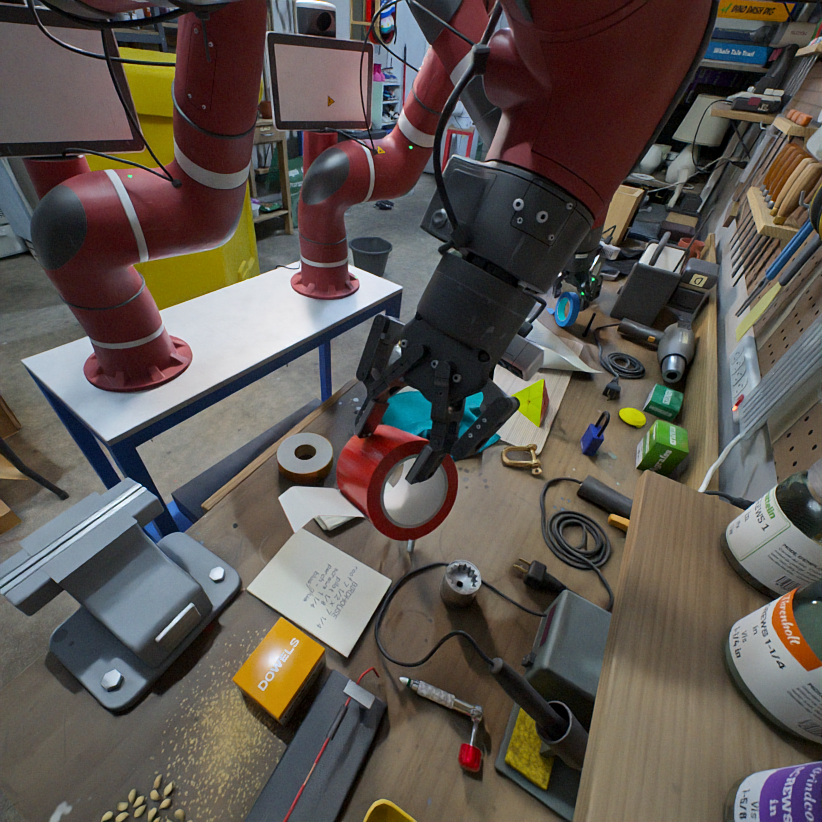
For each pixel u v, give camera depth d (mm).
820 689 199
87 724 398
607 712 229
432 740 412
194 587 434
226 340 978
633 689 239
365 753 389
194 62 469
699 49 211
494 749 411
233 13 414
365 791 380
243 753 392
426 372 311
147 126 1487
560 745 344
